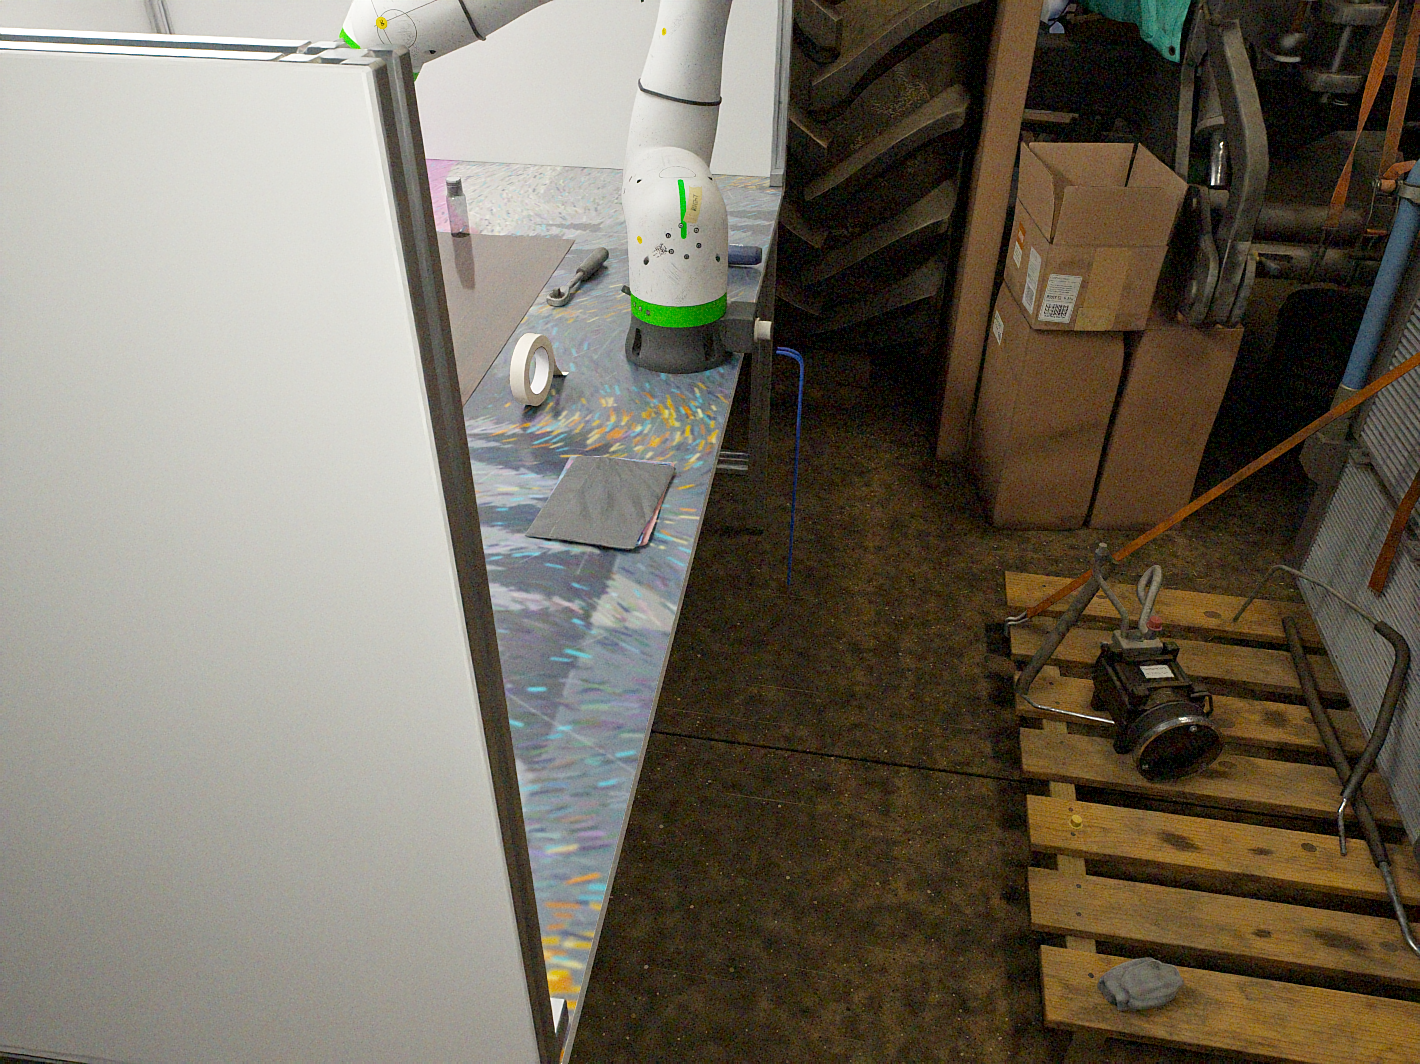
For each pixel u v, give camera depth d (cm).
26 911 58.2
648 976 168.1
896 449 300.9
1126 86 305.5
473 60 212.4
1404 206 184.8
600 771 87.9
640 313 144.5
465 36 121.5
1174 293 241.5
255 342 35.0
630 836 190.2
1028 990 167.0
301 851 51.6
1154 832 175.1
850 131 256.3
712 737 210.0
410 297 34.1
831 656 229.8
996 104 240.1
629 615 104.2
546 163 222.7
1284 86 283.3
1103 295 229.8
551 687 95.9
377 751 46.5
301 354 35.0
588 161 221.3
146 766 49.2
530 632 102.0
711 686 221.7
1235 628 217.6
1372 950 157.9
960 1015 163.5
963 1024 162.3
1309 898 181.5
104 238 33.5
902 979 168.2
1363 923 161.6
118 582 42.4
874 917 177.3
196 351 35.5
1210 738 177.4
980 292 266.1
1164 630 238.3
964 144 326.4
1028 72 235.2
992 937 174.6
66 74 30.5
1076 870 171.4
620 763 88.6
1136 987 148.6
